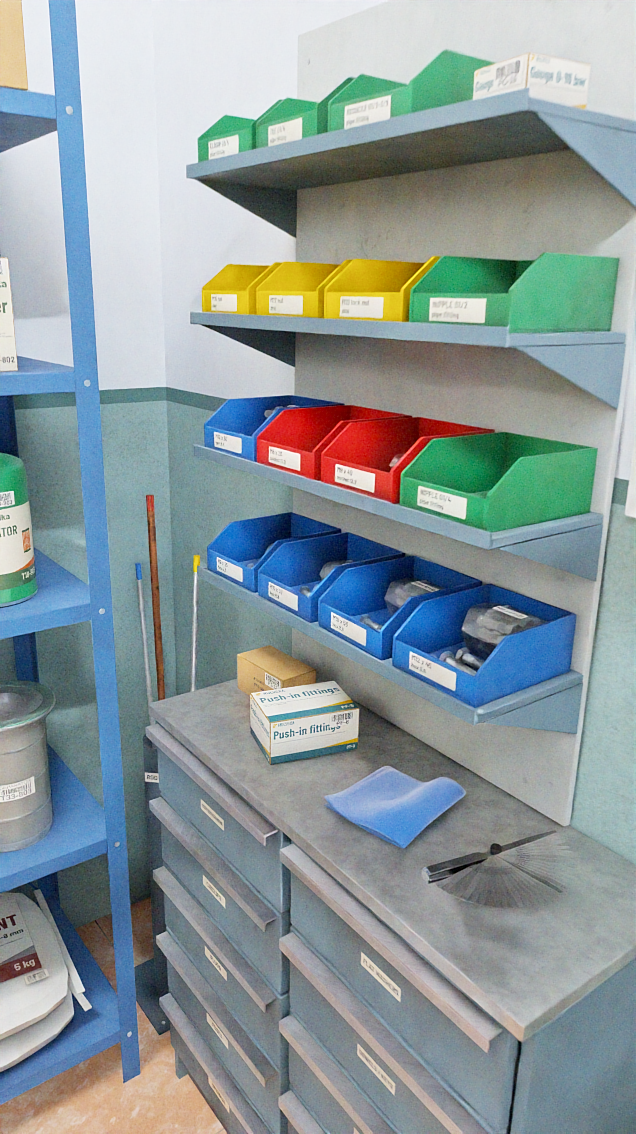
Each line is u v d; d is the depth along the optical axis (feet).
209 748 4.138
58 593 4.503
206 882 4.378
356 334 3.145
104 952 6.436
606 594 3.259
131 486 5.980
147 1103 5.242
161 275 5.712
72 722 6.183
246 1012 4.253
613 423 3.045
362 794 3.742
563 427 3.222
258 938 3.998
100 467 4.208
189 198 5.252
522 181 3.183
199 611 6.111
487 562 3.660
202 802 4.248
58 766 5.539
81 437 4.109
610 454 3.076
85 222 3.859
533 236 3.185
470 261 3.057
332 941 3.447
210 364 5.389
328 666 4.789
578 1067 2.896
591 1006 2.833
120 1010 5.198
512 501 2.873
